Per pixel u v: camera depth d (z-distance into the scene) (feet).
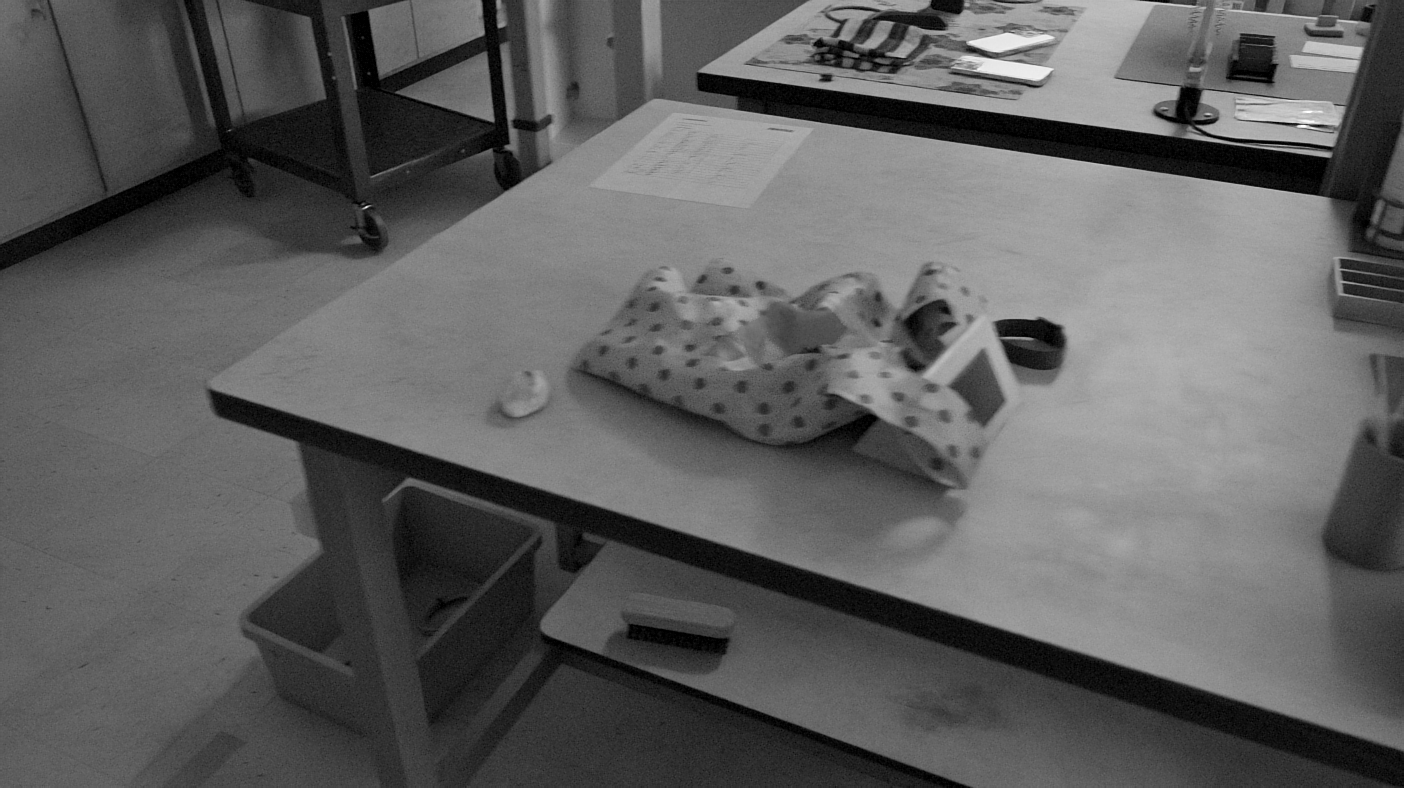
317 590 5.984
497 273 3.995
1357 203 4.270
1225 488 2.921
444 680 5.675
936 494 2.910
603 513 2.874
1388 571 2.650
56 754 5.563
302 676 5.565
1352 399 3.268
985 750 4.721
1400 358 3.430
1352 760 2.268
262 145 10.878
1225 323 3.650
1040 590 2.605
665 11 11.326
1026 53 6.184
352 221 10.917
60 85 9.868
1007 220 4.340
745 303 3.391
